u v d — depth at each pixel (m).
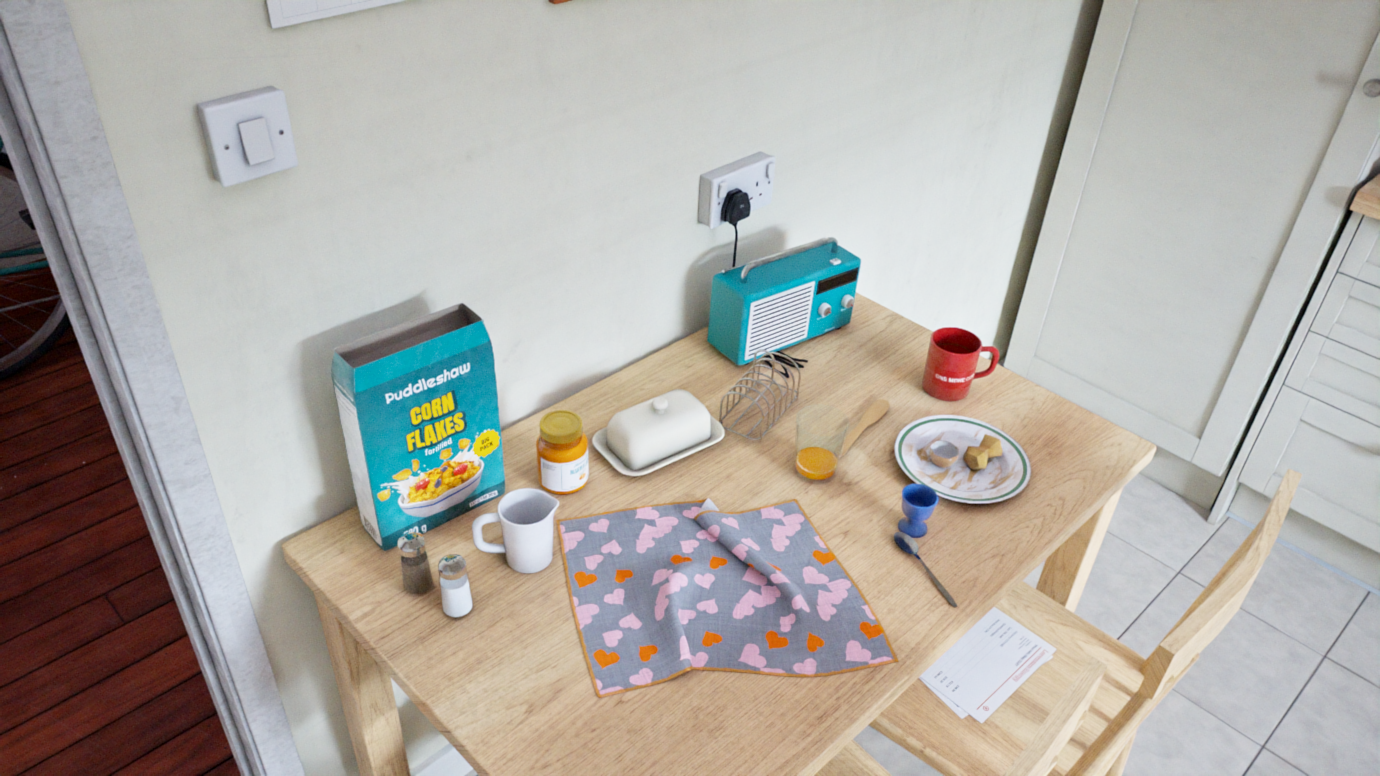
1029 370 2.793
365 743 1.601
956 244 2.433
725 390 1.711
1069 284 2.611
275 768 1.600
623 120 1.501
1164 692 1.292
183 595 1.398
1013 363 2.821
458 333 1.300
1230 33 2.116
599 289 1.633
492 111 1.333
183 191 1.101
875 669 1.277
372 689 1.550
